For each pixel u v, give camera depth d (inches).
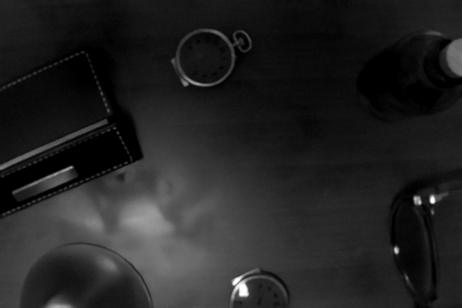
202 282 11.71
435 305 11.80
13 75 11.74
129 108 11.78
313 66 11.88
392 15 11.94
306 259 11.77
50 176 10.86
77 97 11.27
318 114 11.85
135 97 11.78
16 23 11.77
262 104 11.83
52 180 10.91
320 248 11.78
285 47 11.87
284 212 11.78
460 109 11.92
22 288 11.51
